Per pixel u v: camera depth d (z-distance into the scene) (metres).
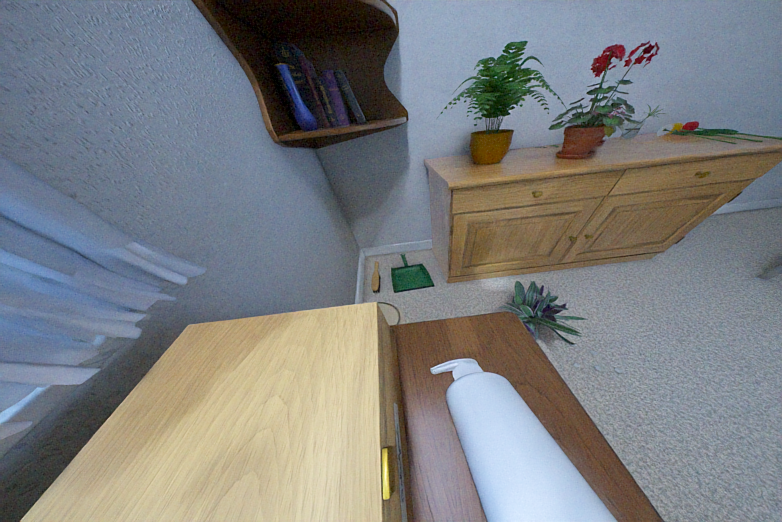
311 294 0.624
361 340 0.190
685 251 1.266
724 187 0.843
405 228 1.388
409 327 0.334
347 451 0.128
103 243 0.179
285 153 0.654
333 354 0.181
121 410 0.160
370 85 0.793
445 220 0.933
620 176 0.758
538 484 0.126
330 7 0.513
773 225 1.393
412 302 1.137
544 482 0.127
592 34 0.756
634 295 1.041
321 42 0.695
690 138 0.876
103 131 0.230
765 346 0.796
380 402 0.150
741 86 0.933
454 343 0.305
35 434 0.154
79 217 0.164
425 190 1.182
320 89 0.643
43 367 0.132
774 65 0.884
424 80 0.809
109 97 0.241
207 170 0.353
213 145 0.377
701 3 0.722
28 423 0.127
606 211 0.881
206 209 0.335
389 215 1.292
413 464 0.206
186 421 0.149
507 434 0.156
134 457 0.135
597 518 0.113
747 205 1.525
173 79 0.327
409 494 0.180
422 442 0.219
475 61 0.781
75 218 0.162
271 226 0.499
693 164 0.744
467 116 0.896
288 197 0.612
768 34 0.804
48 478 0.156
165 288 0.256
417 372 0.277
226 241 0.360
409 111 0.882
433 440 0.219
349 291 1.014
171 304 0.258
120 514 0.115
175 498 0.118
